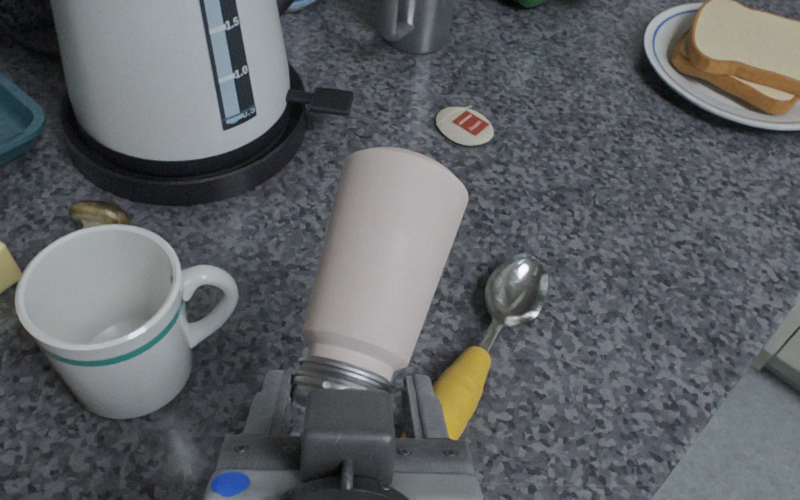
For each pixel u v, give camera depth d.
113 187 0.499
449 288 0.477
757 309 0.486
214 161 0.496
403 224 0.284
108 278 0.405
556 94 0.620
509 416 0.421
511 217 0.523
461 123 0.574
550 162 0.564
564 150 0.574
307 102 0.527
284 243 0.491
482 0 0.707
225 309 0.404
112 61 0.436
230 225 0.497
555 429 0.418
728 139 0.599
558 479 0.398
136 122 0.465
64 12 0.427
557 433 0.416
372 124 0.576
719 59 0.608
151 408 0.397
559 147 0.576
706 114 0.619
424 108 0.594
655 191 0.552
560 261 0.500
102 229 0.380
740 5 0.667
